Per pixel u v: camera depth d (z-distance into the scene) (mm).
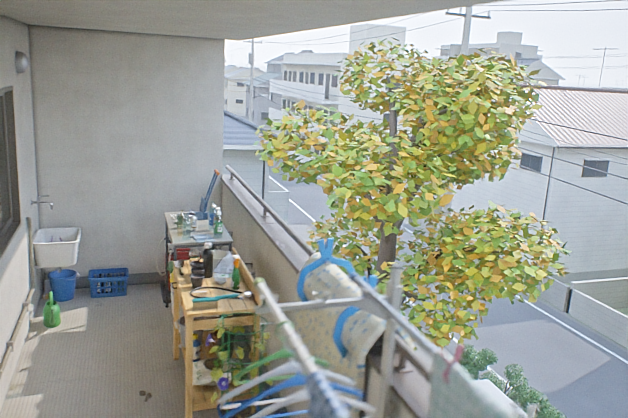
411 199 12489
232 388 3727
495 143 9691
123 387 4030
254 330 3499
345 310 2504
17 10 3383
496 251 10934
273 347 3972
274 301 1903
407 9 2148
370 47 13407
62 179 5410
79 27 4981
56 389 3958
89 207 5549
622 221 24715
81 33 5175
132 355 4471
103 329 4870
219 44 5590
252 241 4566
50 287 5486
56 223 5485
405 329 1737
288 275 3568
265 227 4152
